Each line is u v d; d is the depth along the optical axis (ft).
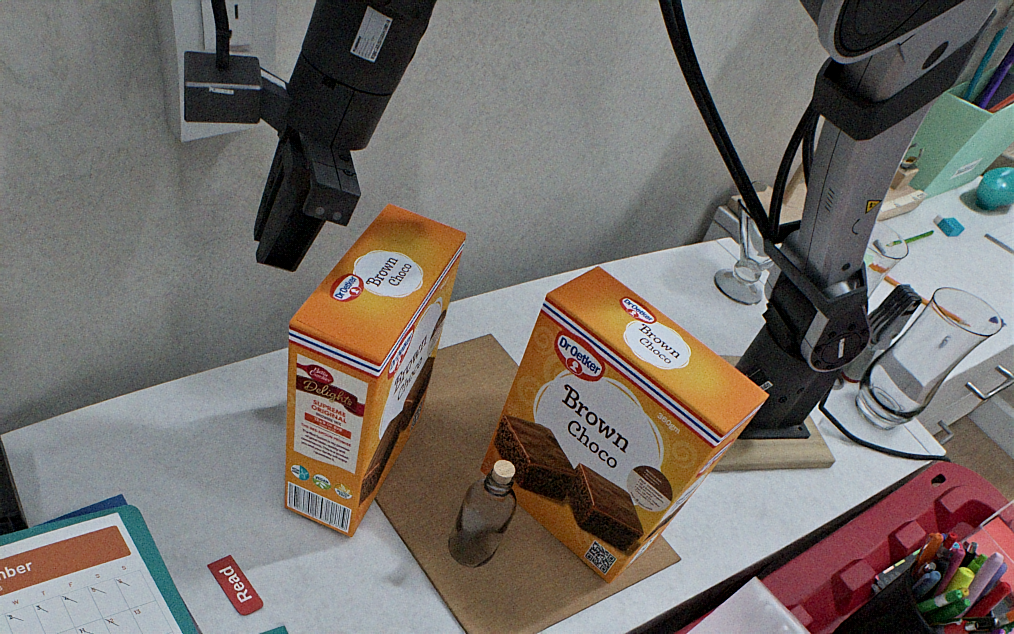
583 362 1.623
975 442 6.695
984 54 3.401
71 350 2.037
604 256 3.113
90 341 2.051
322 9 1.132
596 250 3.046
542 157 2.422
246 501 1.938
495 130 2.213
